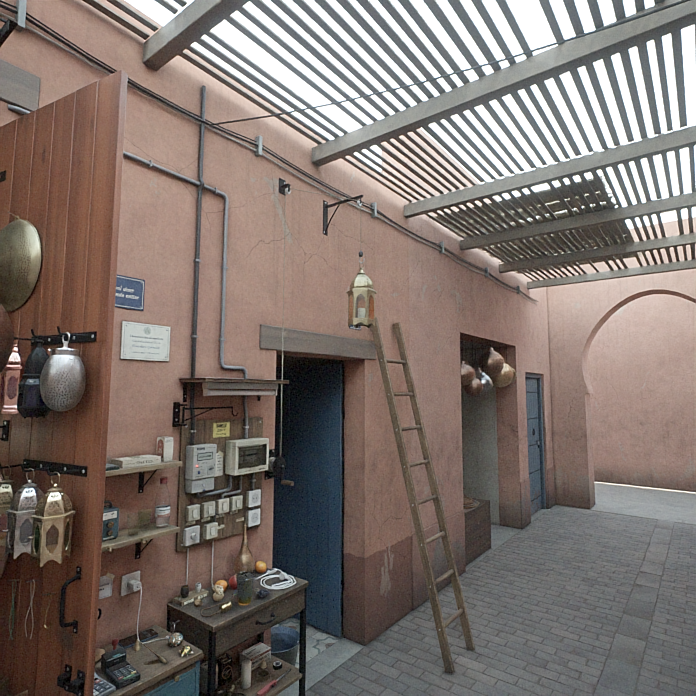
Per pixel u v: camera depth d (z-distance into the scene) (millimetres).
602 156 3285
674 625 3742
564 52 2268
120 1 2058
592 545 5679
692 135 2975
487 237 5044
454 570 3473
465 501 5392
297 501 3892
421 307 4417
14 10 1820
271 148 2947
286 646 3168
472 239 5148
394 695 2860
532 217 4563
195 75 2519
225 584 2322
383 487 3727
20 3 1831
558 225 4608
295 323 3027
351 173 3630
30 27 1876
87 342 1320
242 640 2120
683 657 3286
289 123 2978
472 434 6858
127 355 2121
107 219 1330
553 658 3268
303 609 2444
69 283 1386
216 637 2012
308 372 3930
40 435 1382
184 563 2296
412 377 3846
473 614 3909
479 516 5343
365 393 3605
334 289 3374
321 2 2049
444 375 4723
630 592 4353
